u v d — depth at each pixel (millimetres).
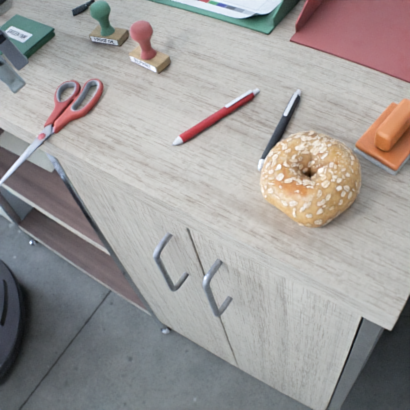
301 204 525
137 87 719
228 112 656
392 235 532
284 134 630
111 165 647
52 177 1184
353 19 730
